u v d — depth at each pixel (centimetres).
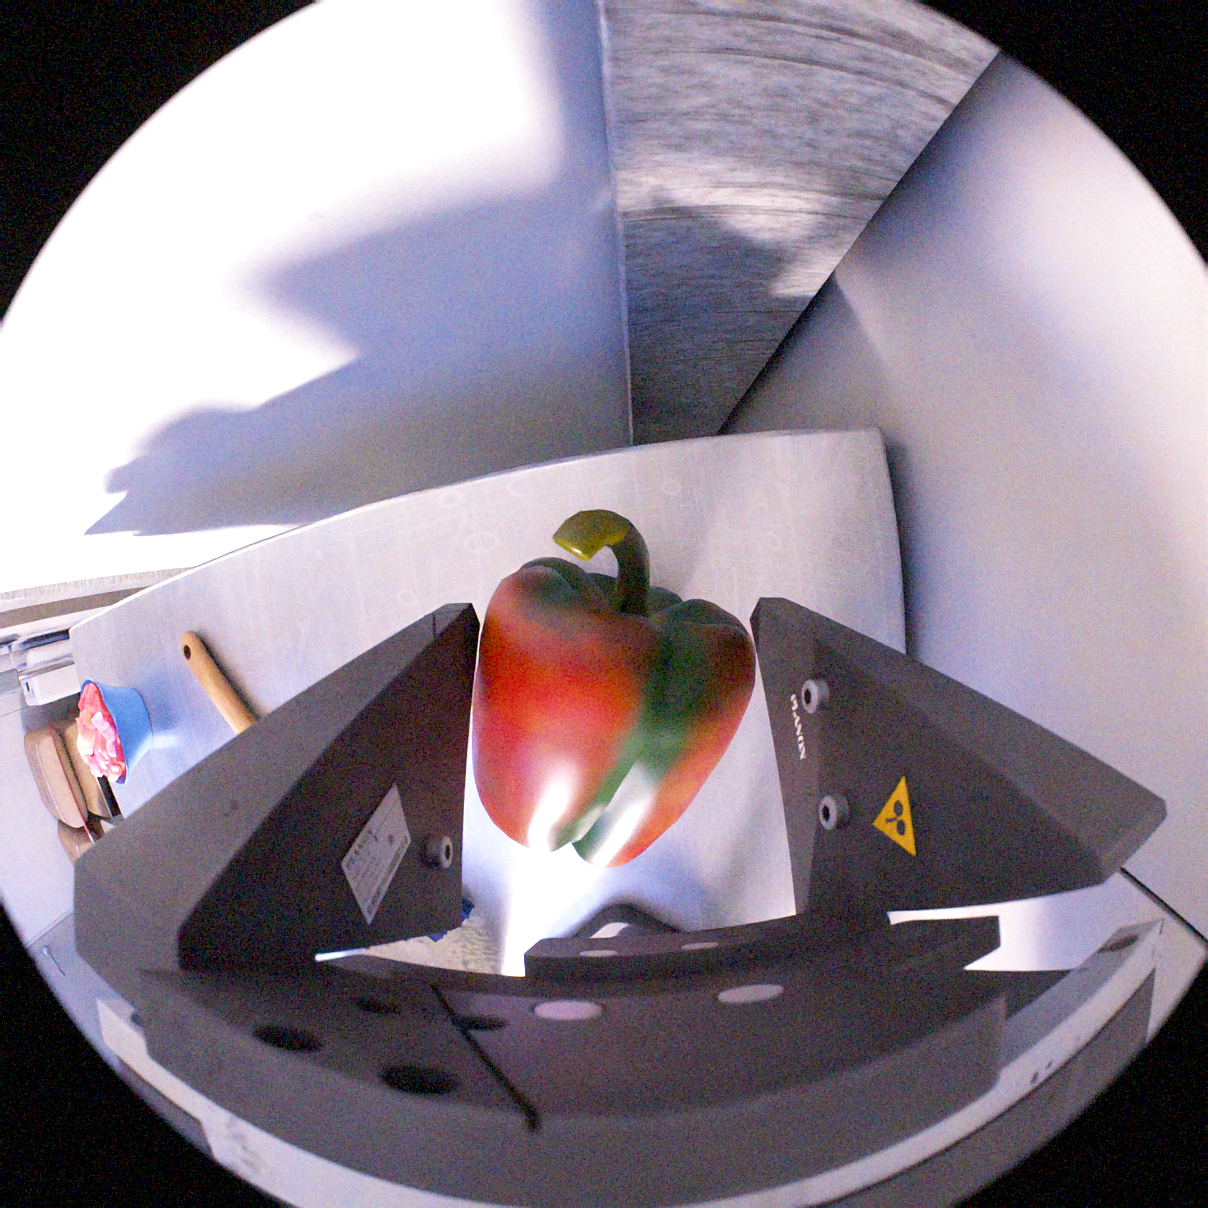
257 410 18.7
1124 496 5.6
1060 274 5.0
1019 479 9.6
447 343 19.3
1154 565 5.0
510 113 6.3
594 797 10.3
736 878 17.9
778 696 9.8
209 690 16.8
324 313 13.1
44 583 23.3
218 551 51.7
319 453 29.4
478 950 19.3
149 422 13.5
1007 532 10.6
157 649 17.9
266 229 7.2
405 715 6.4
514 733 9.7
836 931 5.3
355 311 13.9
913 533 16.5
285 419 21.4
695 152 7.7
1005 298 7.4
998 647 11.8
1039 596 9.5
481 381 25.2
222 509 33.5
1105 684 6.9
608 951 5.6
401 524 16.3
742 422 39.8
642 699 9.7
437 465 43.4
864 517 15.6
